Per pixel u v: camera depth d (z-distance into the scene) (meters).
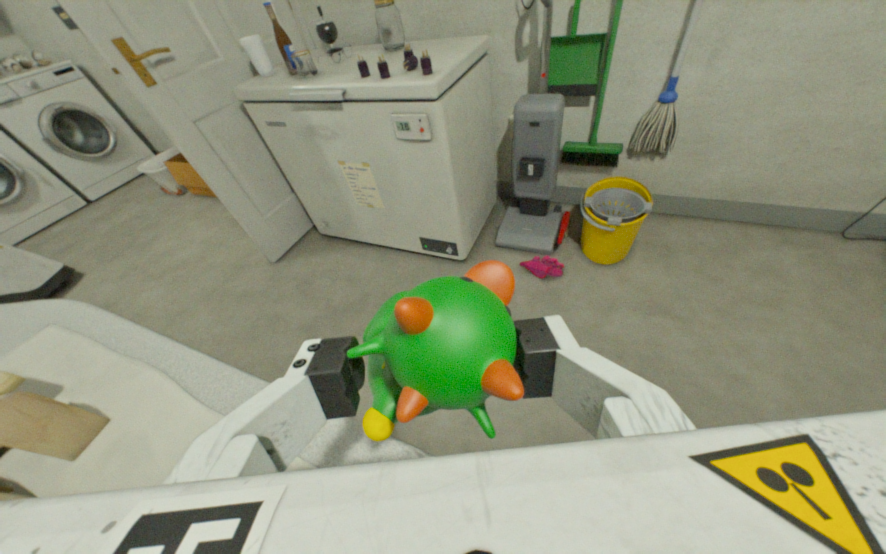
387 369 0.108
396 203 1.497
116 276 2.034
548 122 1.280
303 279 1.751
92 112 2.714
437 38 1.489
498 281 0.093
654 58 1.246
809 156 1.283
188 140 1.368
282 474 0.050
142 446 0.297
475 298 0.079
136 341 0.391
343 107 1.217
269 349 1.462
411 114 1.118
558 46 1.305
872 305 1.186
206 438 0.065
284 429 0.076
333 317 1.535
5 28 2.666
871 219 1.357
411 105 1.102
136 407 0.326
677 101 1.317
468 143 1.355
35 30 2.572
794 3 1.019
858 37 1.019
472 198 1.534
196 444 0.064
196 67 1.347
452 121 1.177
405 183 1.381
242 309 1.663
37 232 2.625
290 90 1.249
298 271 1.803
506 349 0.079
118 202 2.787
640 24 1.191
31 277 1.853
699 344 1.183
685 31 1.159
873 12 0.974
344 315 1.533
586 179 1.711
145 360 0.369
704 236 1.533
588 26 1.252
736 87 1.216
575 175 1.719
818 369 1.067
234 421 0.068
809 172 1.321
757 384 1.063
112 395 0.341
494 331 0.077
